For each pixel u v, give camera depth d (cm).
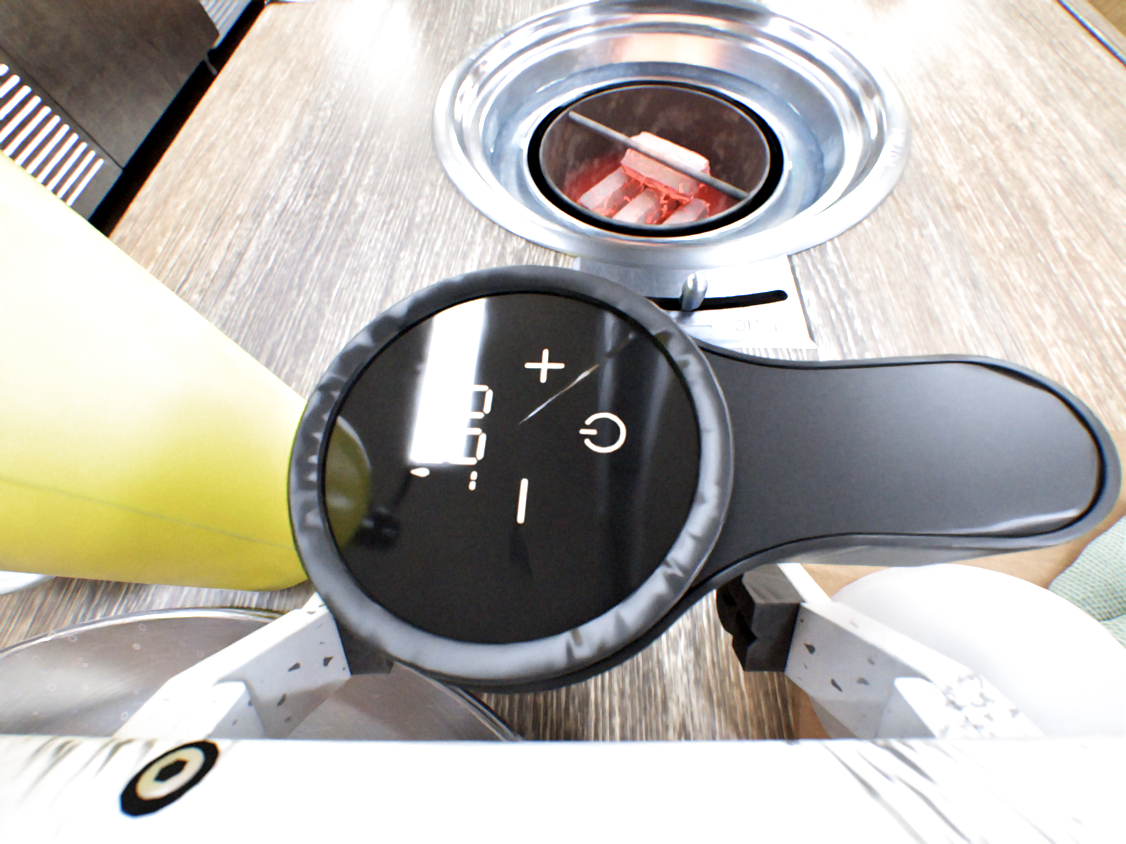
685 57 36.9
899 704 5.7
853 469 5.5
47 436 7.1
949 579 10.8
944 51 30.4
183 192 27.8
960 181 24.6
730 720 14.2
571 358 6.6
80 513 8.2
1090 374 18.9
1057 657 8.8
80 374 7.3
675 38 36.0
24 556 8.3
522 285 7.2
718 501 5.3
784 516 5.4
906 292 21.4
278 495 12.5
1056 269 21.5
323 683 7.9
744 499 5.6
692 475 5.7
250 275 24.2
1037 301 20.7
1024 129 26.3
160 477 9.1
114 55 129.6
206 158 29.2
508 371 6.6
